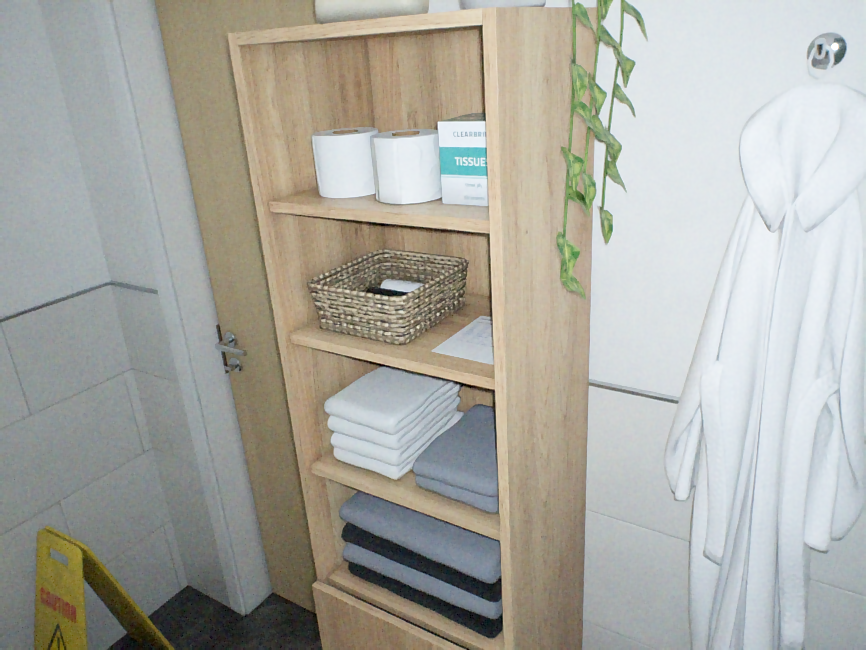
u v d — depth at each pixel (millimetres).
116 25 1696
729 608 1195
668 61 1043
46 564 1960
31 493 2013
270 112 1113
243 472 2292
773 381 1016
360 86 1289
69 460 2097
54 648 1983
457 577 1251
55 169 1937
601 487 1378
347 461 1318
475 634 1277
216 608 2459
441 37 1200
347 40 1239
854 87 928
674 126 1071
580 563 1447
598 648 1540
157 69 1799
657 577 1382
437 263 1318
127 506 2298
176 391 2131
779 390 1023
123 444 2248
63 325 2016
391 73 1281
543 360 1096
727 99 1017
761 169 938
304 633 2325
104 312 2119
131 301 2088
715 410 1065
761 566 1121
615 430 1313
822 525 1039
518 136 900
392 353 1121
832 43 918
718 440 1083
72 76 1869
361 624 1378
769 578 1131
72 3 1759
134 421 2269
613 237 1190
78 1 1744
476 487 1150
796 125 929
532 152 943
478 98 1203
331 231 1284
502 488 1063
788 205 903
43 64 1867
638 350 1240
